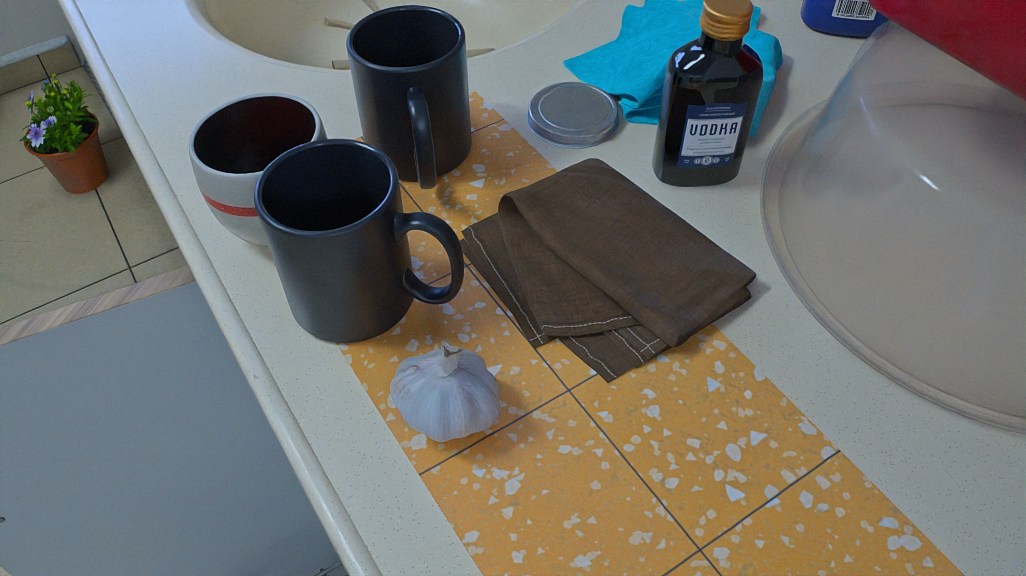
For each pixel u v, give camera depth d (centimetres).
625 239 53.8
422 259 55.1
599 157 61.8
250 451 77.7
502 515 43.2
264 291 53.5
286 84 68.2
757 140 63.0
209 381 68.1
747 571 41.1
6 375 58.0
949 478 44.3
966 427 46.4
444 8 104.0
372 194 50.5
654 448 45.7
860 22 70.7
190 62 70.5
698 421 46.8
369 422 47.0
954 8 47.8
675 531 42.5
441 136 57.5
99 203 185.8
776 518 42.9
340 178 50.1
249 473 80.2
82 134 175.5
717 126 55.0
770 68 66.0
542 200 54.9
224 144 55.2
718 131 55.4
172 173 61.1
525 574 41.1
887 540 42.0
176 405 68.5
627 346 49.7
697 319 50.1
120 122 65.1
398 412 47.4
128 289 59.2
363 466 45.2
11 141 200.9
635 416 47.1
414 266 54.7
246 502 83.7
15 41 207.8
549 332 50.0
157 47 72.1
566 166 61.2
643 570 41.2
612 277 51.3
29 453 64.8
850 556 41.5
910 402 47.6
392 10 57.3
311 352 50.3
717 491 44.0
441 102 55.4
